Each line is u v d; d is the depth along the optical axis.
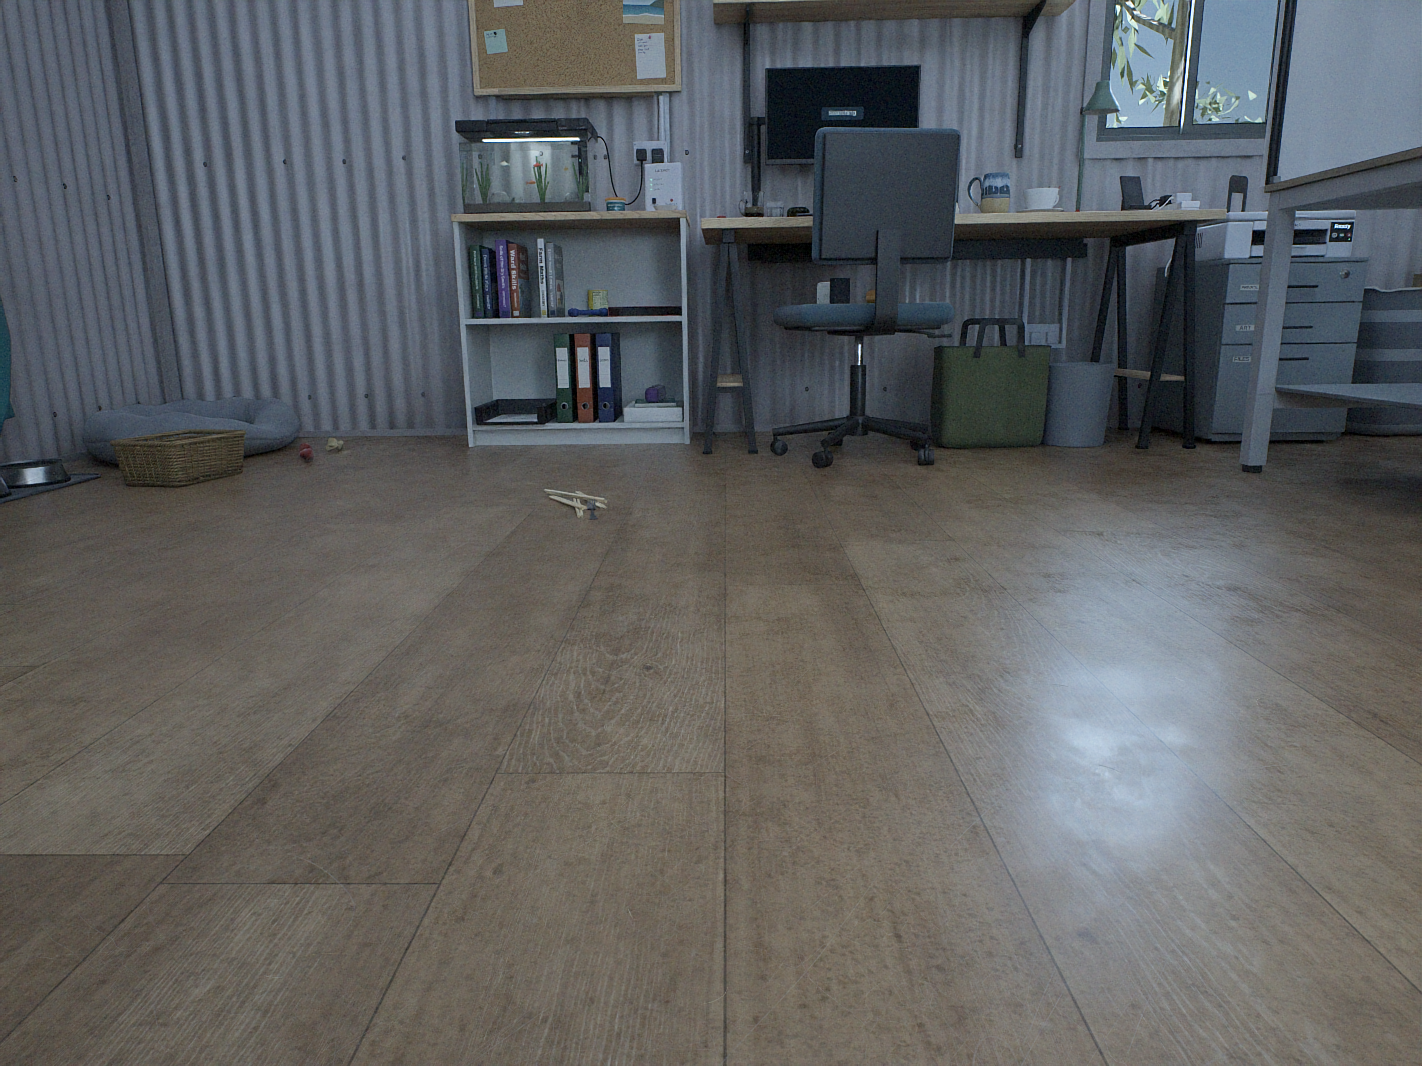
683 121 3.468
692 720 1.045
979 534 1.908
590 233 3.525
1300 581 1.543
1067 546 1.799
